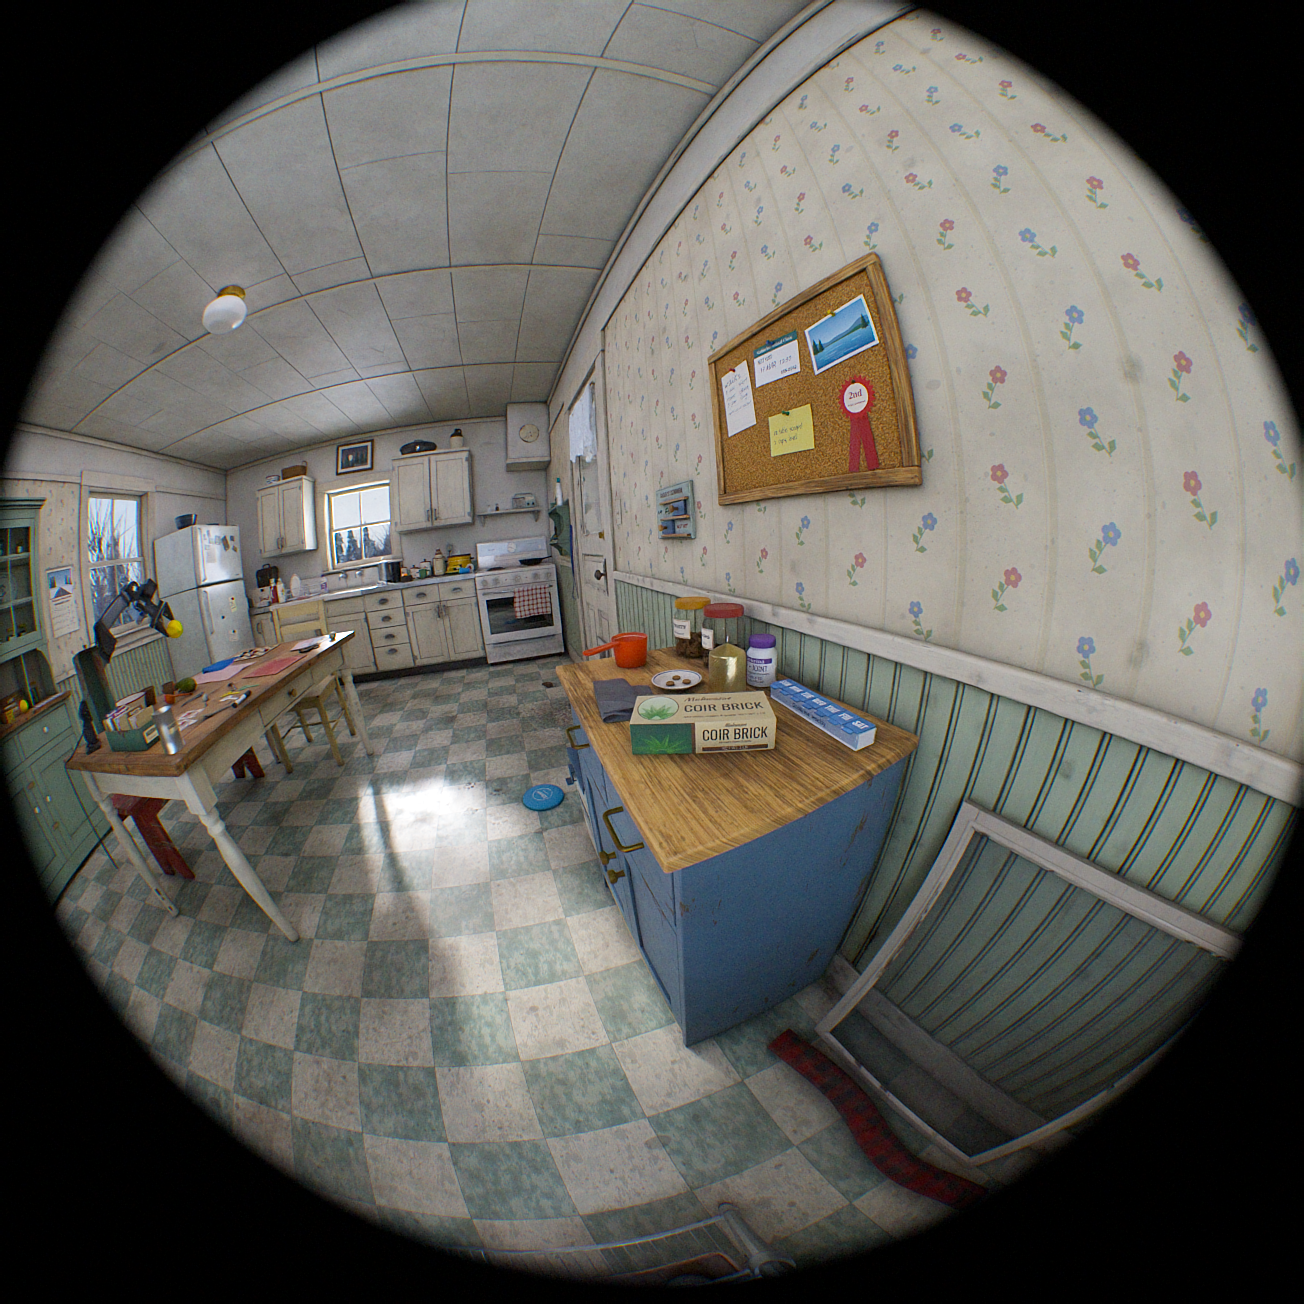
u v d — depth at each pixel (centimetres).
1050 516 27.8
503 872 112.3
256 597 258.7
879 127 17.9
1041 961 20.3
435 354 198.5
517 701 266.8
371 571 333.5
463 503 337.4
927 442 41.8
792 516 71.8
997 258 19.9
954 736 43.2
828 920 54.5
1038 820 28.8
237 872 47.7
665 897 42.0
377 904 85.9
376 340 155.8
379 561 344.4
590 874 114.1
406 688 293.6
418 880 101.7
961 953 31.5
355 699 175.7
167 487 136.2
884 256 34.9
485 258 116.5
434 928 82.7
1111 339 12.3
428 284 123.0
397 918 82.7
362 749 188.6
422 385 240.6
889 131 17.3
